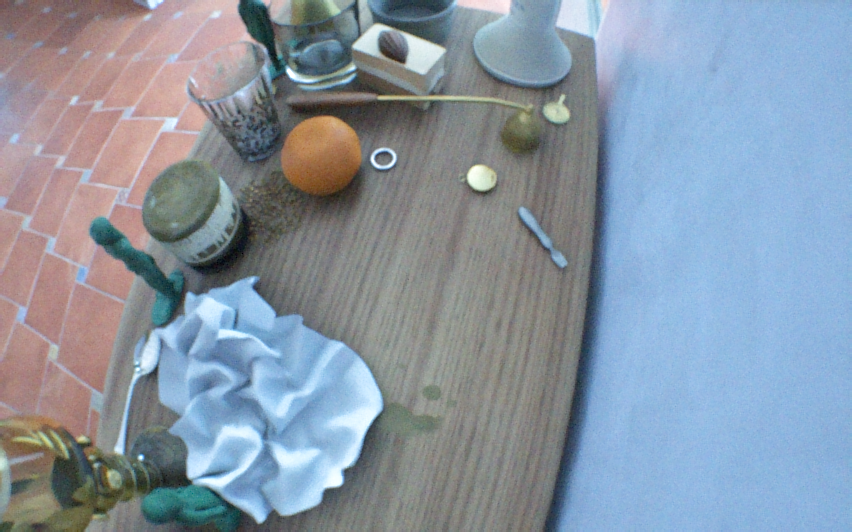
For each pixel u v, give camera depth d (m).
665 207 0.246
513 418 0.300
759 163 0.138
